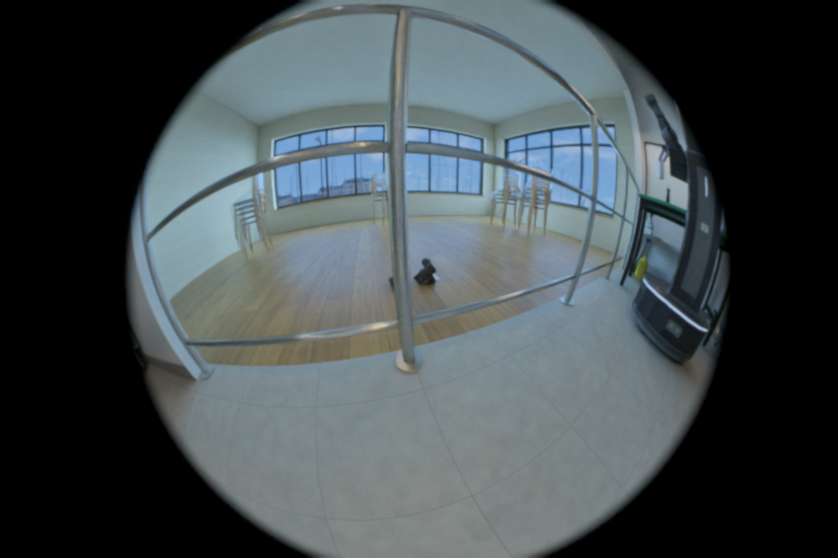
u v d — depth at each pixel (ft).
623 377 0.954
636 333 1.433
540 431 0.845
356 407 1.123
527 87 5.462
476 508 0.400
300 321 2.047
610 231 6.261
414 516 0.368
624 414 0.594
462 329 2.053
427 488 0.573
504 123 11.328
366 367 1.520
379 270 3.686
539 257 4.675
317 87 5.096
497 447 0.814
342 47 2.520
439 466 0.727
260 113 4.768
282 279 3.252
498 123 11.961
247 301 2.326
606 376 1.075
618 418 0.602
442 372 1.502
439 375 1.471
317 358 1.535
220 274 3.546
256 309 2.150
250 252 5.990
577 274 2.195
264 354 1.402
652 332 1.078
